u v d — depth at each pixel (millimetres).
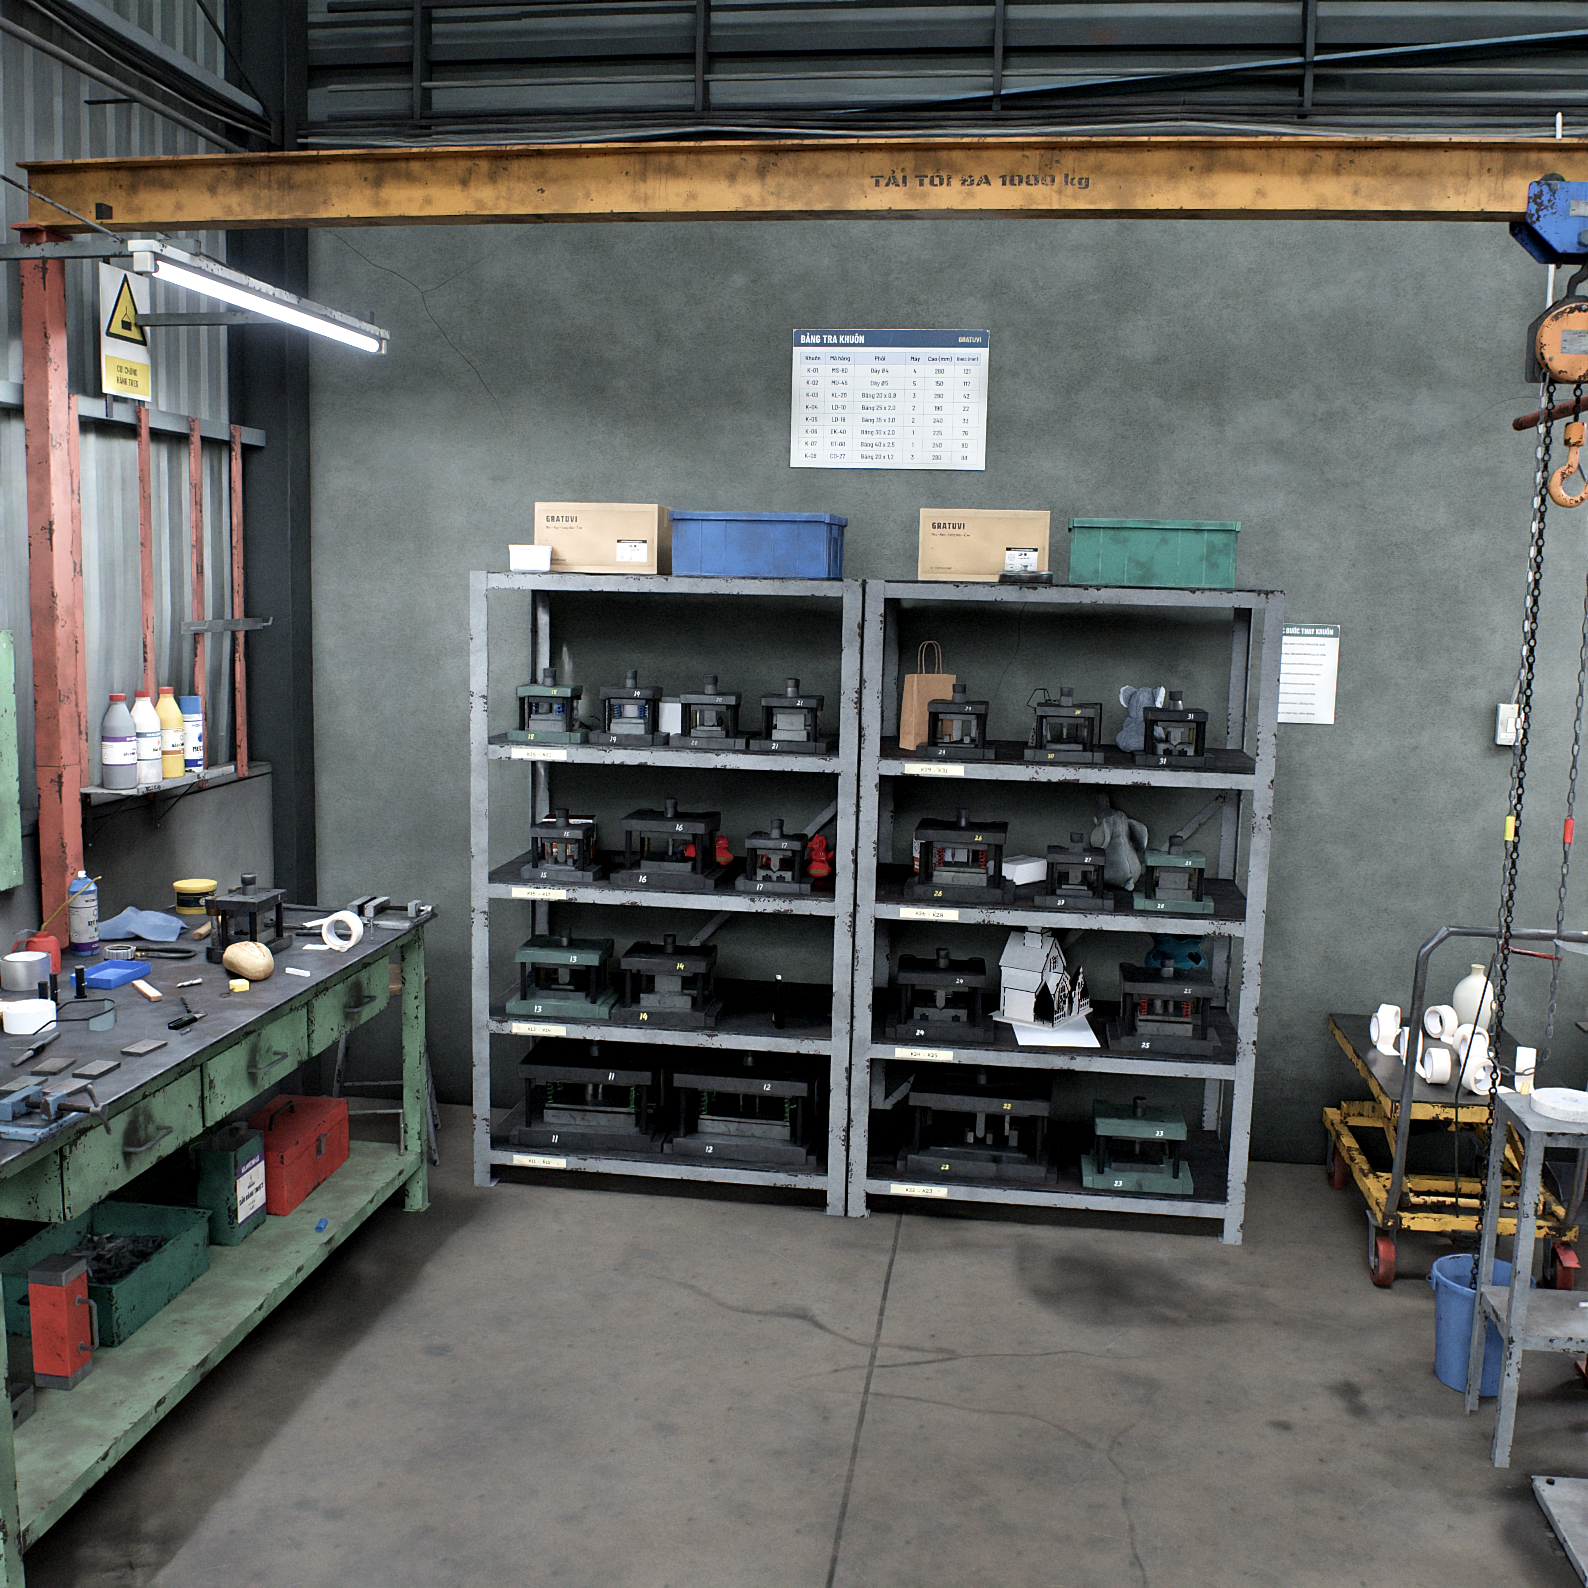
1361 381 4598
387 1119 5147
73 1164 2713
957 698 4313
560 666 5053
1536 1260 4226
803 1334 3749
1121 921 4244
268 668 5109
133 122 4350
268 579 5069
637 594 4987
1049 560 4794
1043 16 4658
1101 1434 3325
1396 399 4590
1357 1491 3118
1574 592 4590
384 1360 3567
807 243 4770
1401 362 4575
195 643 4614
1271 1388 3528
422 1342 3658
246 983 3521
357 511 5081
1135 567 4248
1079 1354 3676
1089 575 4272
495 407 4972
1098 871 4279
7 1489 2543
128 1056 3026
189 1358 3189
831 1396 3464
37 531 3761
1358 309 4572
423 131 4806
